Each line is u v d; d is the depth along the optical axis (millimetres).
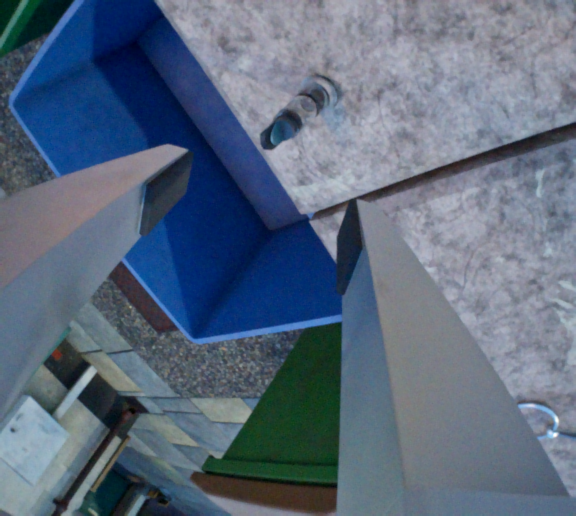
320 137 373
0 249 56
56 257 63
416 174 367
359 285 92
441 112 317
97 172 91
